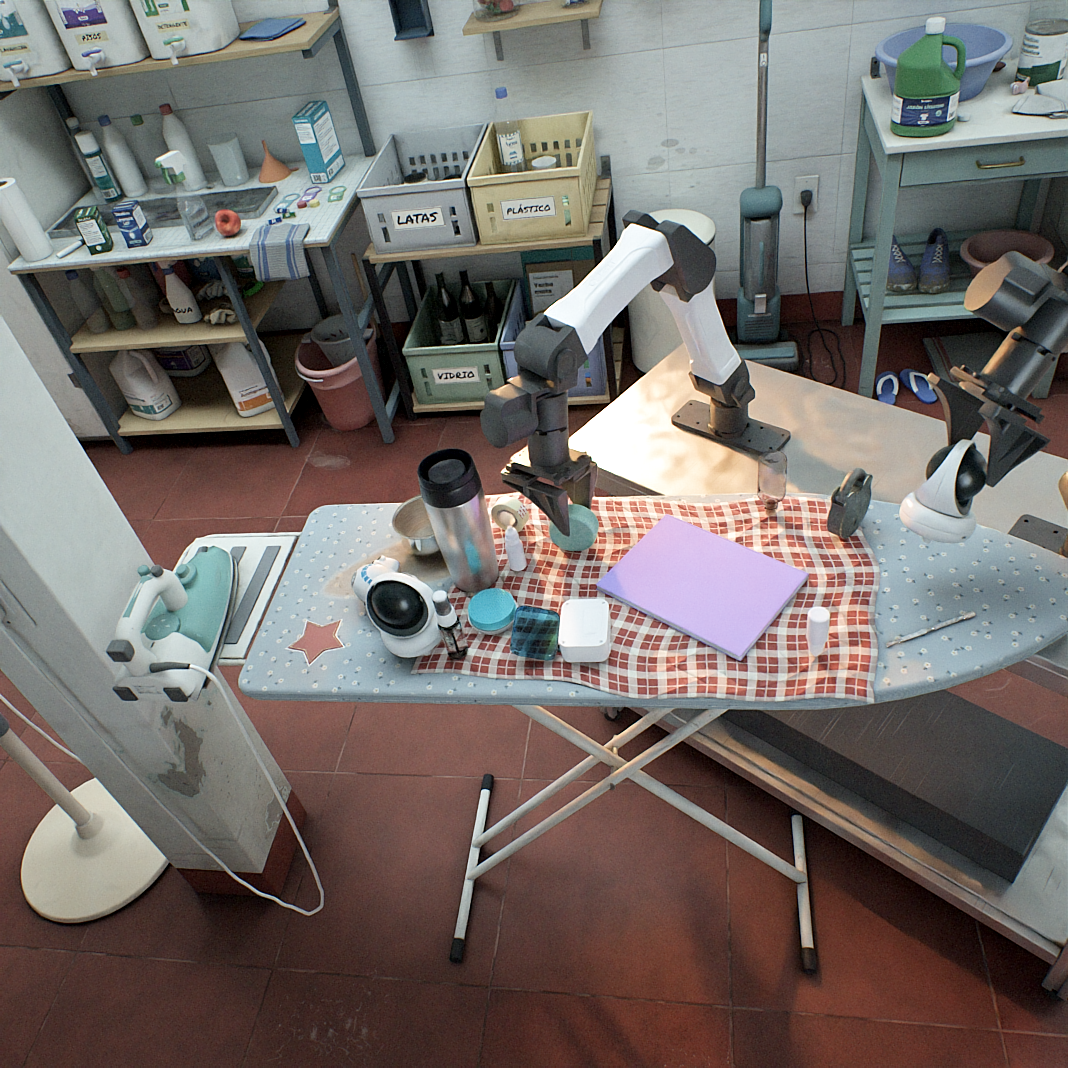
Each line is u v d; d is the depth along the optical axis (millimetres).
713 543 1288
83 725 1550
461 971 1784
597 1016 1686
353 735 2232
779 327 3205
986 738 1688
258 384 3081
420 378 3044
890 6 2509
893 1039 1584
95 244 2707
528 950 1792
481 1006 1731
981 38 2446
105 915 1990
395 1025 1731
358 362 2859
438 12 2672
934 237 2759
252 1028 1769
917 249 2858
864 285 2758
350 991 1790
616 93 2762
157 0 2456
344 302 2714
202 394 3300
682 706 1142
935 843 1666
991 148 2253
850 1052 1580
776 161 2838
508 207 2586
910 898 1749
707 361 1405
